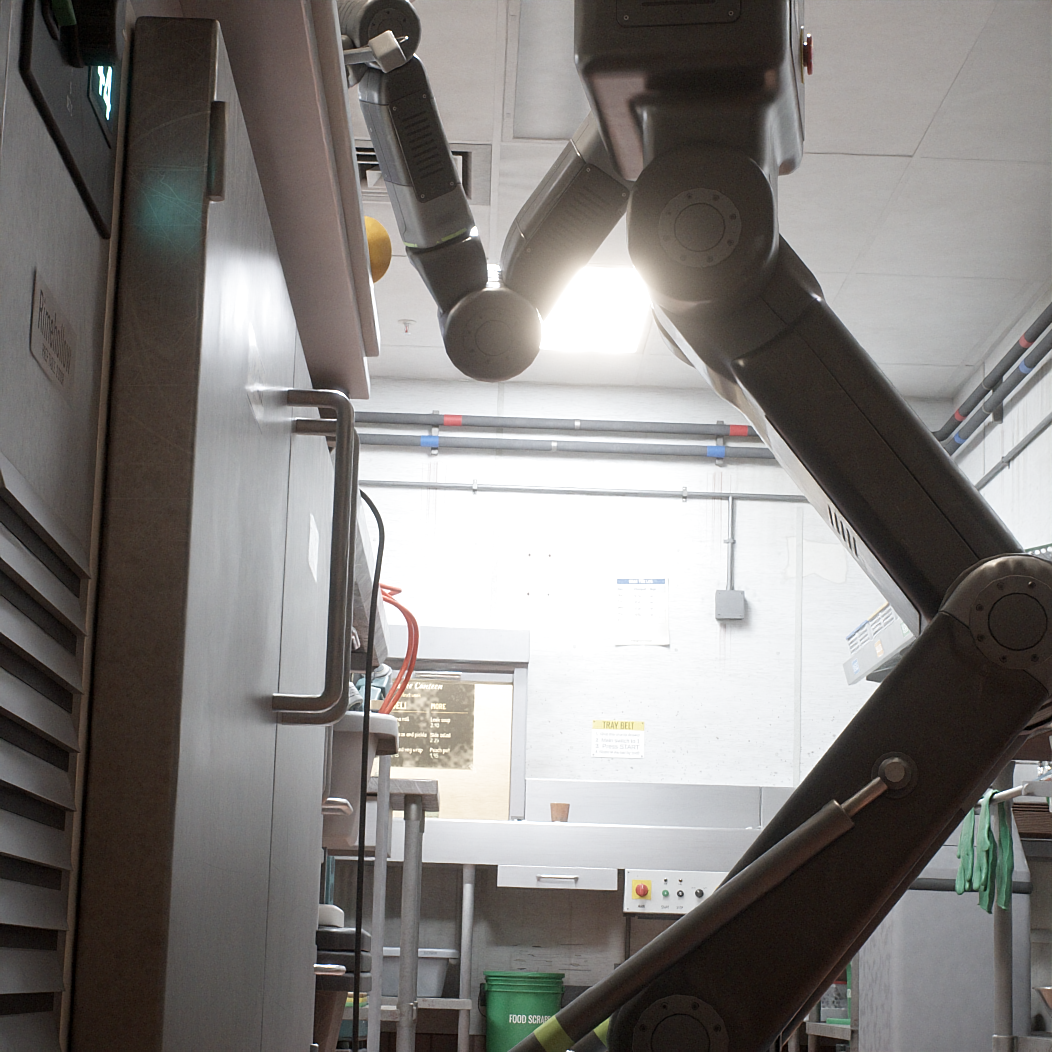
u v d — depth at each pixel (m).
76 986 1.182
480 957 9.788
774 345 1.925
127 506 1.222
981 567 1.829
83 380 1.160
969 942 6.176
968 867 5.512
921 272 8.459
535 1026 9.326
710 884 9.294
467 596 10.044
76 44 1.061
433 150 2.314
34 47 0.985
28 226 1.008
